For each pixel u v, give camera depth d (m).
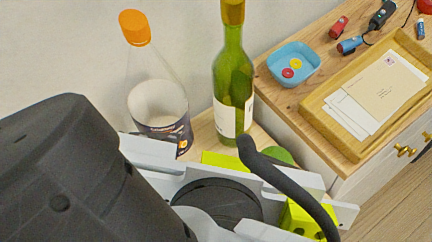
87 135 0.072
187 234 0.106
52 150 0.064
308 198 0.115
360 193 1.097
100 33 0.488
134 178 0.088
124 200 0.081
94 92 0.549
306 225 0.199
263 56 0.751
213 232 0.109
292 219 0.195
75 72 0.504
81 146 0.070
